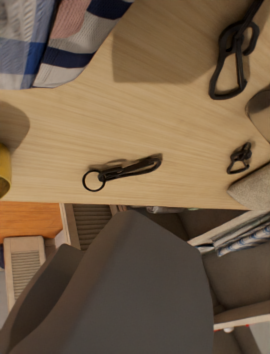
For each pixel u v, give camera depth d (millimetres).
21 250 2458
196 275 137
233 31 156
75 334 86
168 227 1489
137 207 1436
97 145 236
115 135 231
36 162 235
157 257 124
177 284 123
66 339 85
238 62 181
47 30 66
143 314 103
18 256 2419
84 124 208
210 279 1387
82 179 263
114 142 239
